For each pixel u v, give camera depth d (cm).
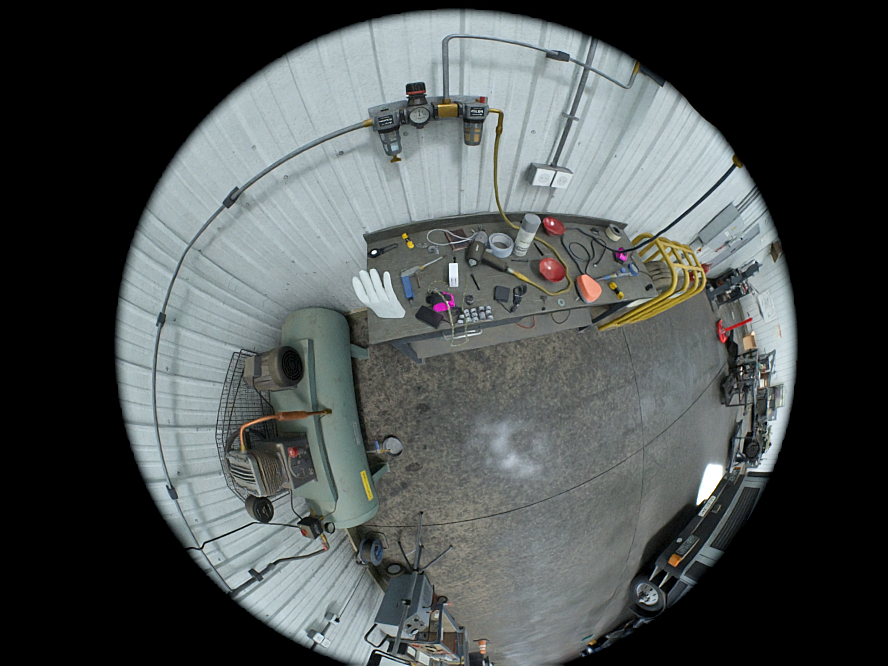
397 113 26.7
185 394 29.1
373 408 147.8
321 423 85.5
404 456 139.1
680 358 156.2
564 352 158.7
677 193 46.7
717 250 86.0
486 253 73.6
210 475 27.5
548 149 47.7
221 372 55.7
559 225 80.1
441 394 151.0
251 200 35.5
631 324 165.8
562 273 72.5
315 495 68.8
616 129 28.3
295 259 77.7
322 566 56.9
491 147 48.5
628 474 128.2
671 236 92.1
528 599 87.9
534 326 140.9
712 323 171.2
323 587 41.9
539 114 32.3
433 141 44.0
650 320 167.6
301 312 96.4
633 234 97.3
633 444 136.0
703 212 48.2
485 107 27.1
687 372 151.5
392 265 77.7
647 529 100.7
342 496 76.7
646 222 81.3
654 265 100.8
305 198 49.6
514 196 74.2
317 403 87.6
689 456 121.8
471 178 62.8
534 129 39.3
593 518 118.6
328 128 27.2
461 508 128.3
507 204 77.3
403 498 129.9
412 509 127.5
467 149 48.9
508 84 21.7
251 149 17.2
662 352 158.3
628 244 85.0
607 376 153.3
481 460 138.7
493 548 116.2
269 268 74.6
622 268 72.8
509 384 152.8
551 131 38.9
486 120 36.7
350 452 92.3
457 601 91.9
